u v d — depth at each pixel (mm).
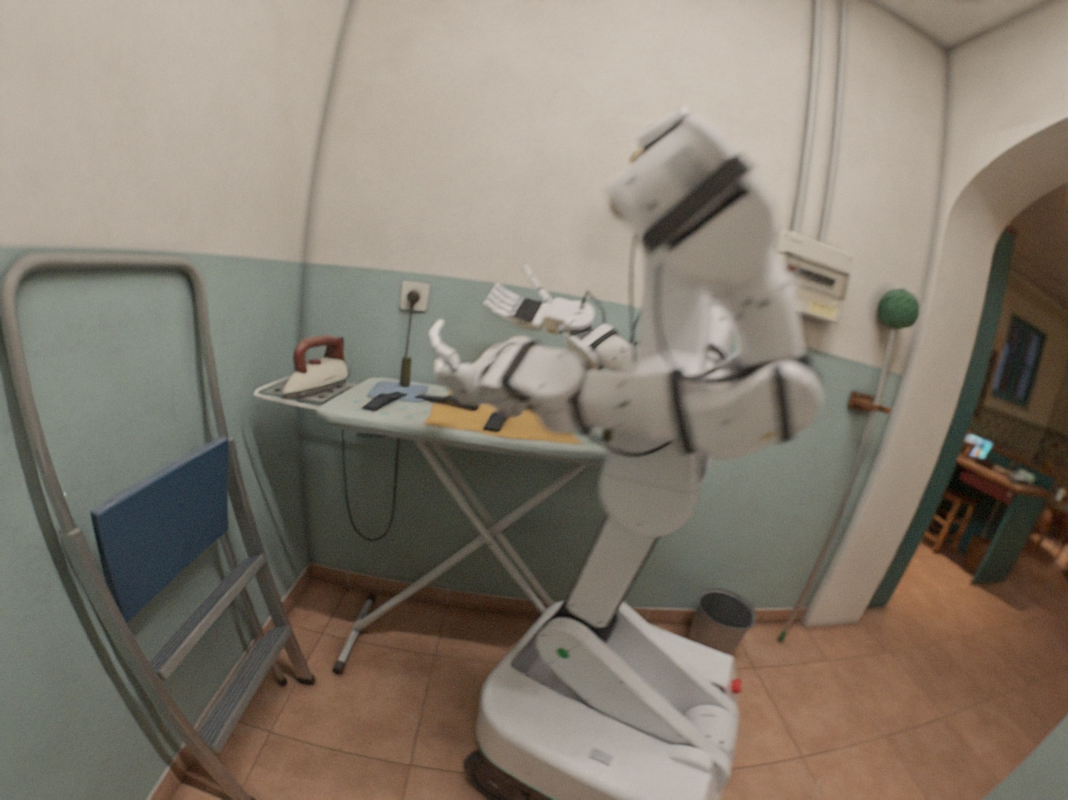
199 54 481
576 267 1149
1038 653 1222
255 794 650
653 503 612
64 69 266
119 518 459
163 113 464
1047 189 788
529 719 718
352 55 925
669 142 368
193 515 662
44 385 375
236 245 785
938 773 781
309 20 736
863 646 1427
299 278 1105
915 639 1447
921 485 1366
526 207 1094
